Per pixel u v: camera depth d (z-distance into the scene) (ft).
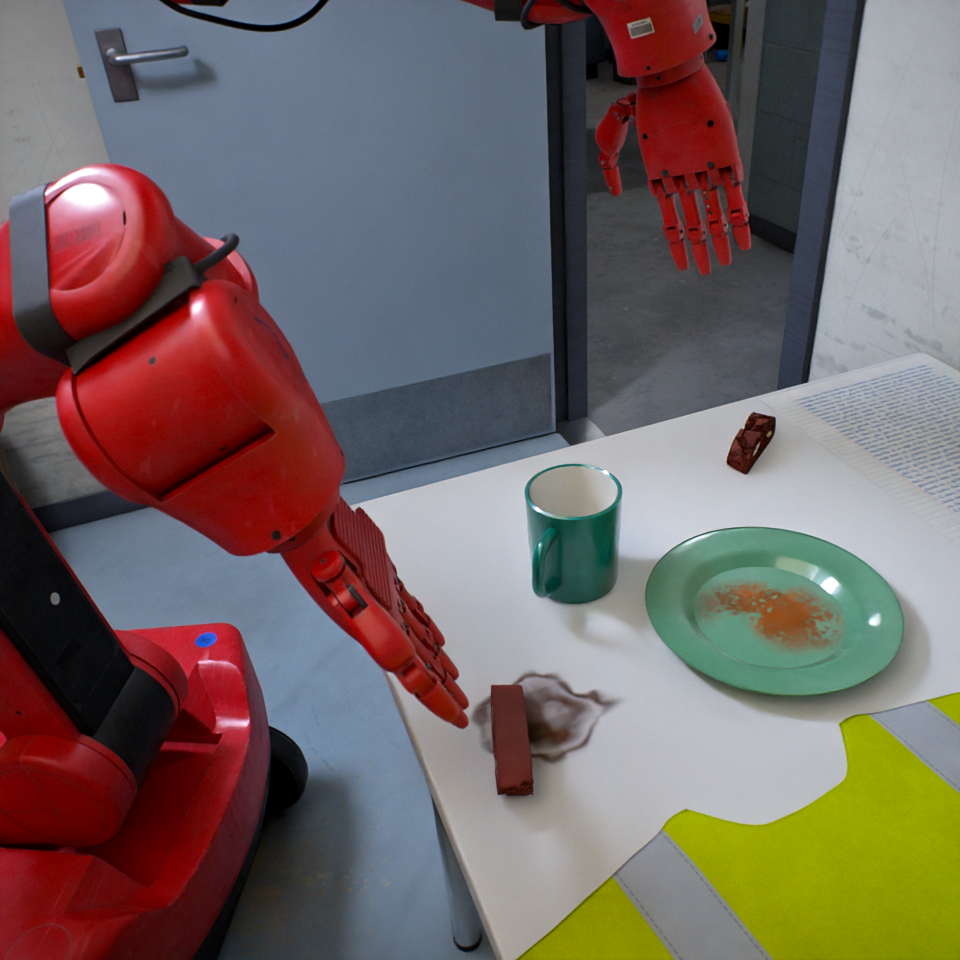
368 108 5.956
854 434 3.143
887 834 1.874
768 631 2.366
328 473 1.478
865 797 1.946
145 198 1.341
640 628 2.434
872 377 3.463
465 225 6.596
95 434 1.328
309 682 5.621
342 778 5.005
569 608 2.518
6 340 1.404
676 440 3.196
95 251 1.336
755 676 2.195
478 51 5.997
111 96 5.440
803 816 1.919
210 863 3.514
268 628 6.055
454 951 4.161
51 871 3.251
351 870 4.537
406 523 2.900
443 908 4.337
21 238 1.381
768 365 8.608
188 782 3.847
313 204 6.161
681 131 2.420
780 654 2.298
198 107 5.624
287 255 6.283
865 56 3.556
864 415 3.241
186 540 6.941
